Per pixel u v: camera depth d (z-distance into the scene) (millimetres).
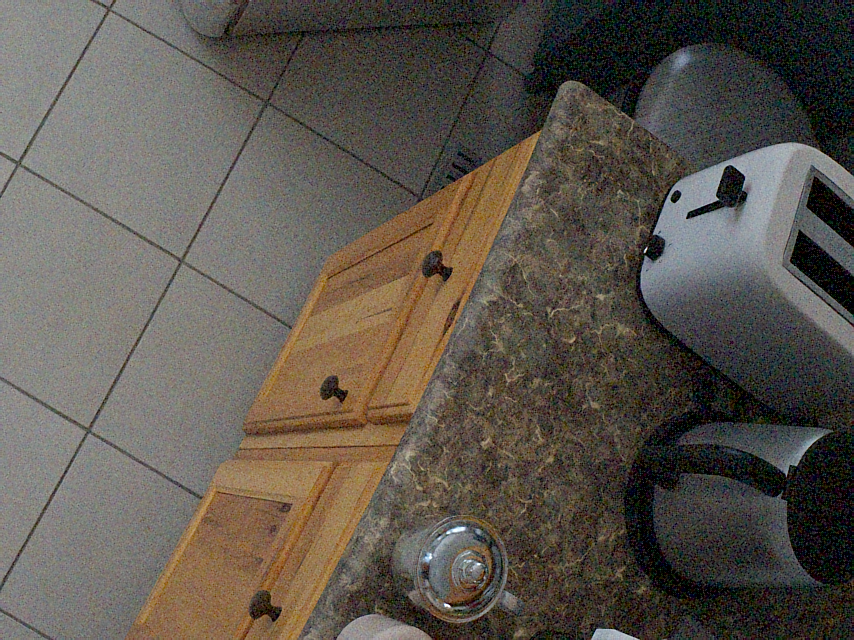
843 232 832
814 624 937
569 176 989
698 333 917
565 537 944
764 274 789
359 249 1573
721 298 848
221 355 1879
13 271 1889
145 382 1870
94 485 1845
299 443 1413
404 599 906
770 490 747
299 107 1941
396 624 868
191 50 1949
